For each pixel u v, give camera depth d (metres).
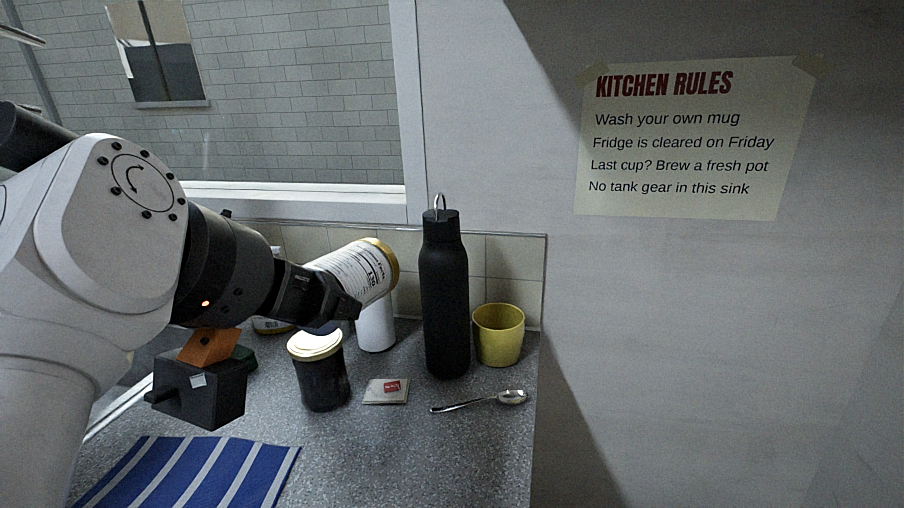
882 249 0.564
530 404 0.568
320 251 0.776
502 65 0.582
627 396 0.756
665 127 0.564
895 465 0.569
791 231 0.581
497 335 0.608
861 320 0.608
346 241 0.753
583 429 0.811
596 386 0.763
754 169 0.560
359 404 0.580
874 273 0.578
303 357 0.520
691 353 0.692
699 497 0.812
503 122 0.612
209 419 0.304
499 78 0.589
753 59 0.512
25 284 0.154
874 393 0.611
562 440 0.835
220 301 0.287
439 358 0.598
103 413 0.579
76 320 0.166
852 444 0.648
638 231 0.631
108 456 0.513
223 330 0.326
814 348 0.640
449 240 0.534
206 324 0.301
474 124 0.623
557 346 0.748
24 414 0.148
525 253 0.680
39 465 0.146
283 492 0.458
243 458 0.501
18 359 0.155
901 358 0.569
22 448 0.143
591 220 0.641
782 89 0.517
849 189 0.545
